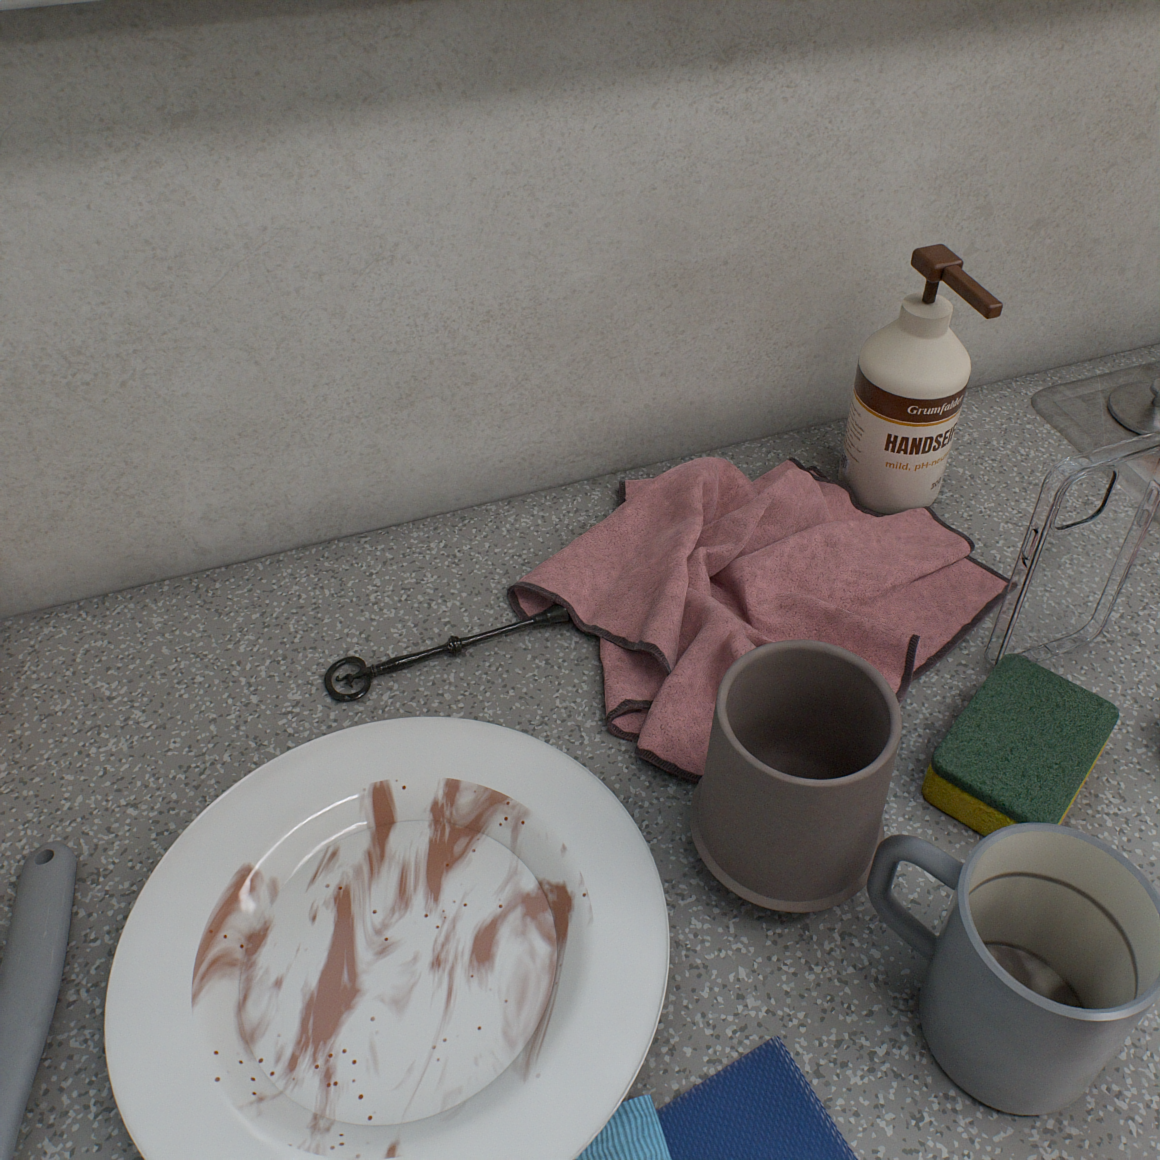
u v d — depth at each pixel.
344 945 0.502
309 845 0.534
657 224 0.653
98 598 0.666
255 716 0.603
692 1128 0.452
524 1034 0.474
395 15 0.526
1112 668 0.640
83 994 0.489
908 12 0.626
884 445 0.699
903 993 0.497
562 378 0.698
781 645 0.503
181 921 0.493
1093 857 0.450
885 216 0.713
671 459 0.778
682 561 0.640
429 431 0.685
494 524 0.721
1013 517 0.736
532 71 0.567
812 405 0.796
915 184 0.705
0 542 0.623
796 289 0.723
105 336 0.571
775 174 0.661
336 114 0.544
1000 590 0.682
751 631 0.631
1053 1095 0.442
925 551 0.689
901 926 0.491
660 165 0.629
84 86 0.496
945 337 0.668
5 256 0.528
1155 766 0.590
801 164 0.664
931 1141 0.452
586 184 0.619
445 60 0.548
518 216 0.616
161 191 0.536
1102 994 0.469
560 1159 0.423
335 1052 0.467
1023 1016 0.407
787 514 0.675
